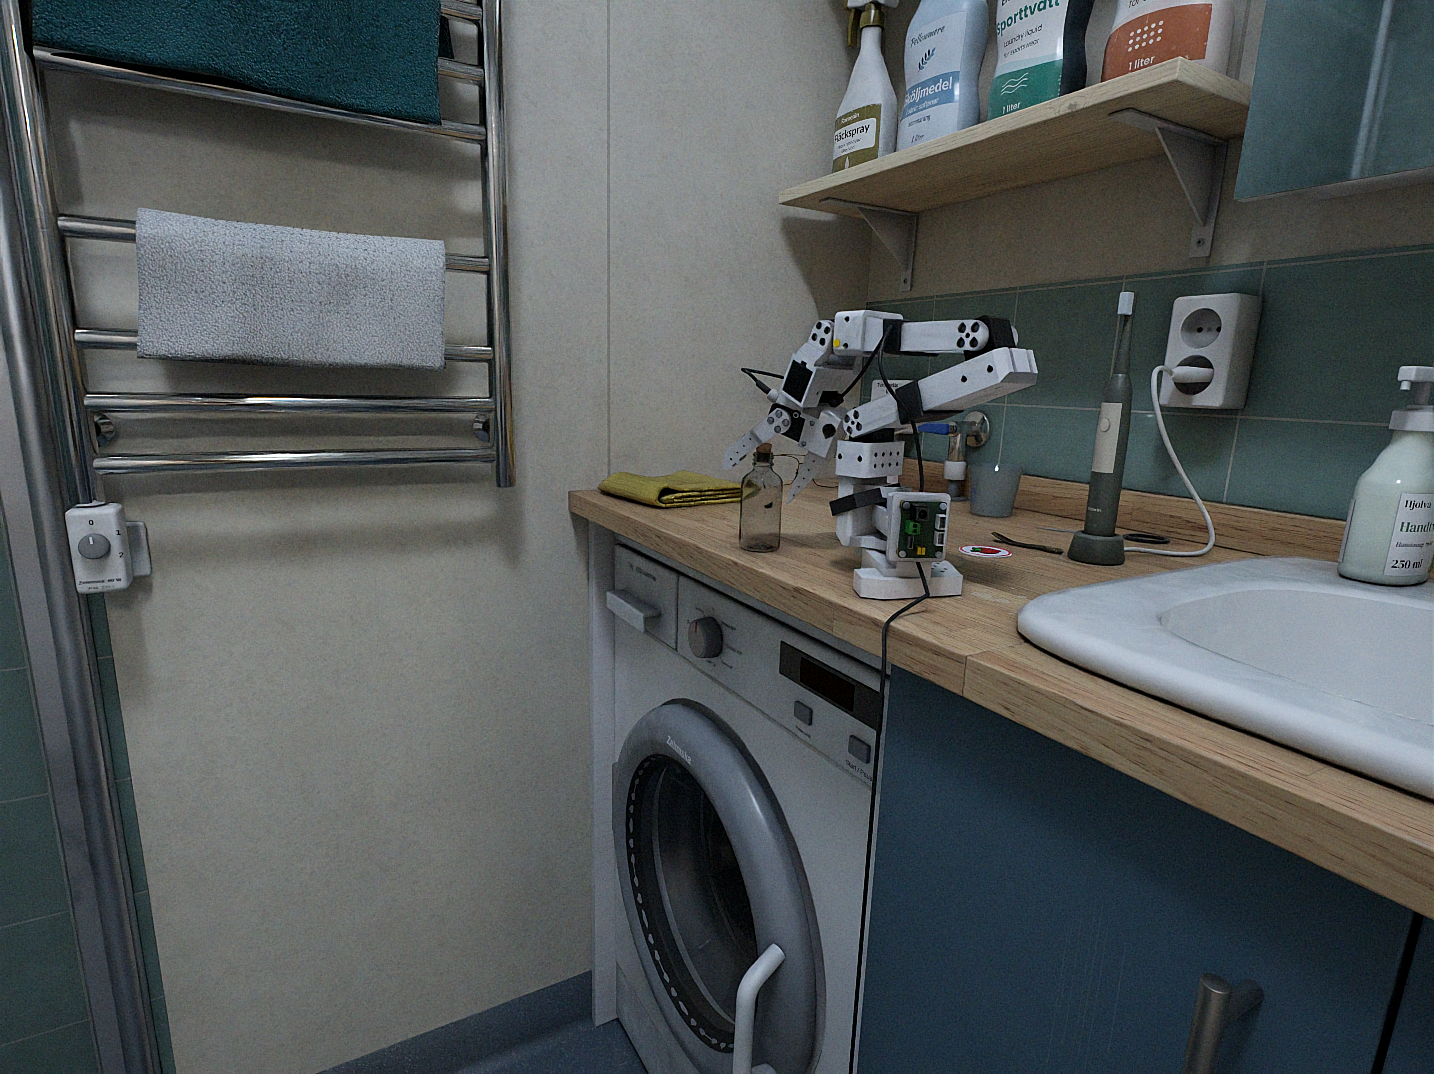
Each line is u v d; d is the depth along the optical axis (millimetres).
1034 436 1005
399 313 827
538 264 987
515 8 914
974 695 458
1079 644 442
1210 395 770
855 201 1086
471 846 1105
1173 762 357
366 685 986
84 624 802
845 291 1237
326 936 1026
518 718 1101
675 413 1129
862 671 639
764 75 1091
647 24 995
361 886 1036
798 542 768
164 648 867
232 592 889
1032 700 422
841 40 1141
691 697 926
